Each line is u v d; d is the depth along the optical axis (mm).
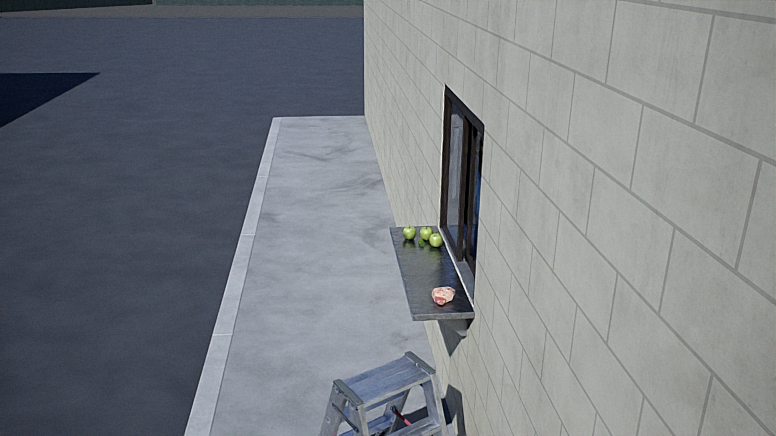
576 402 1853
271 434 3701
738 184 1097
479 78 2880
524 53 2230
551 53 1968
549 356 2070
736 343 1116
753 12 1047
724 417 1157
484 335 2934
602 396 1674
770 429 1037
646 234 1416
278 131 10016
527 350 2299
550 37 1972
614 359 1596
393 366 3030
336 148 9144
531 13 2143
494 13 2599
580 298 1799
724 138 1131
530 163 2200
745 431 1100
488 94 2731
